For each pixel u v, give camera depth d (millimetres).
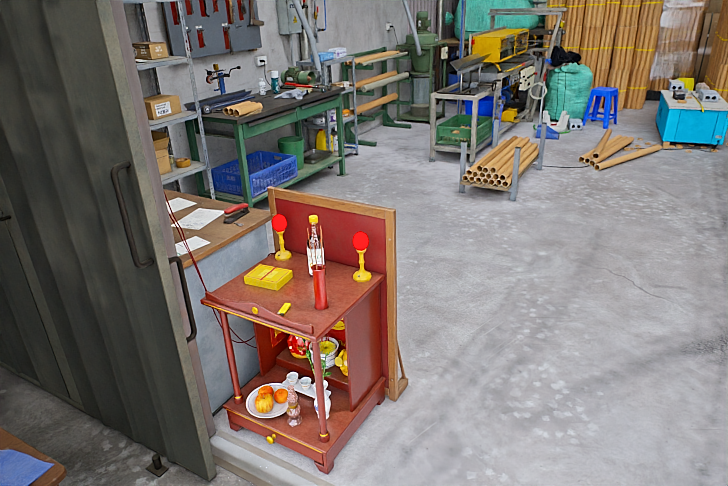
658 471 1949
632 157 5307
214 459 2065
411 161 5533
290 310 1838
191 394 1781
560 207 4270
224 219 2311
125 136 1384
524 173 5065
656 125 6565
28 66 1479
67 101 1431
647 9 6893
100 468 2045
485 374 2466
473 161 5267
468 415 2234
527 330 2769
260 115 3925
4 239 2008
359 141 6171
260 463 2042
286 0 4799
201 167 3867
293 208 2170
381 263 2050
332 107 4780
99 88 1359
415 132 6638
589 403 2275
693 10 7306
